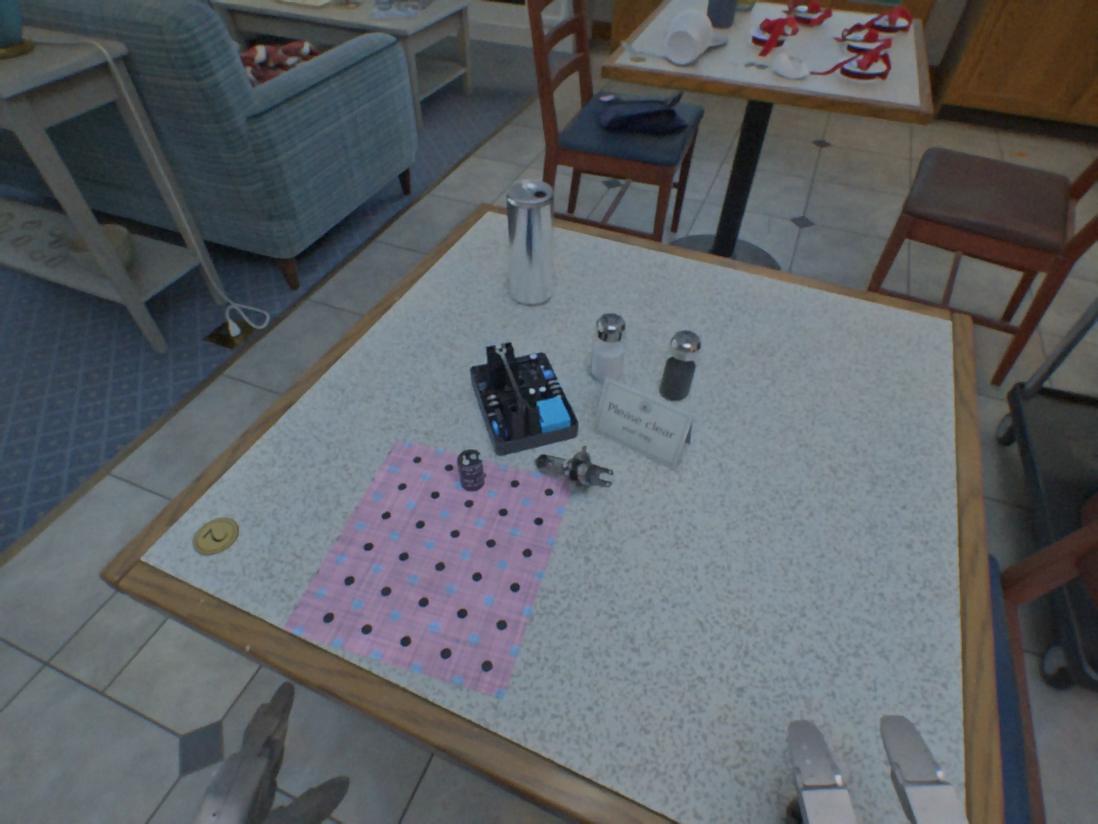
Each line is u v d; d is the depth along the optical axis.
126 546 0.580
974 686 0.499
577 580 0.560
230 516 0.604
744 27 1.726
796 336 0.800
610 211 2.090
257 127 1.702
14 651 1.254
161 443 1.632
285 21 2.896
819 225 2.429
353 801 1.080
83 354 1.869
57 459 1.593
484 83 3.446
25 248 1.927
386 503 0.614
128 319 1.985
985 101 2.967
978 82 2.928
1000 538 1.457
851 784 0.451
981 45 2.831
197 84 1.541
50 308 2.021
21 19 1.406
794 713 0.484
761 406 0.713
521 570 0.565
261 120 1.707
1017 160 2.850
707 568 0.570
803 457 0.662
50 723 1.163
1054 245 1.494
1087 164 2.831
